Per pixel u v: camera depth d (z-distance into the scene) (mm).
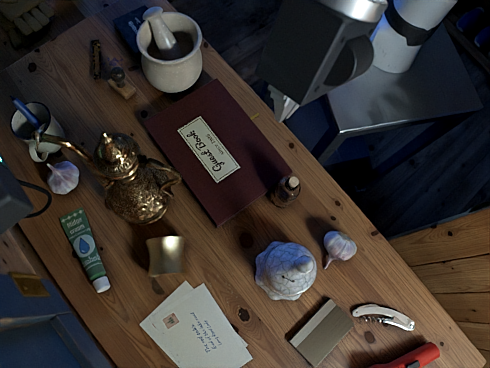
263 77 304
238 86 706
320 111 1316
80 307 578
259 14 1805
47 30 779
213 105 662
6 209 289
